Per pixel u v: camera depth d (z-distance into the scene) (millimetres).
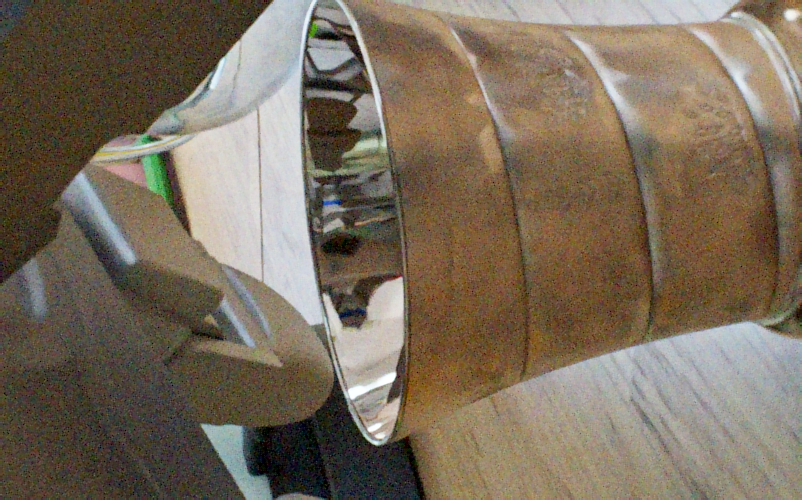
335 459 463
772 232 206
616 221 198
